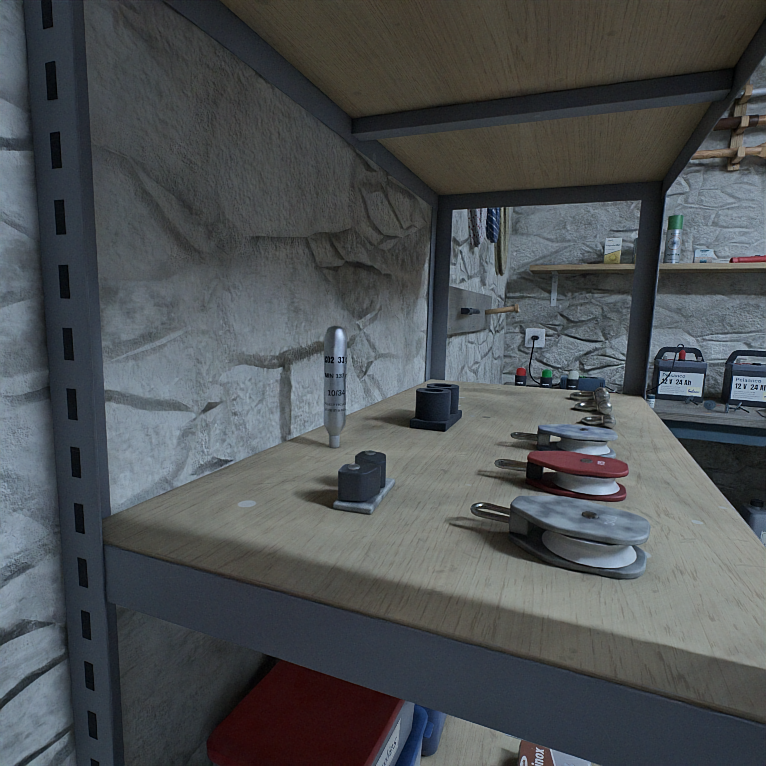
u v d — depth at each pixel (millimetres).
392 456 524
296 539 328
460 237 1349
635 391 996
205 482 431
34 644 321
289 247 564
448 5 419
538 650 226
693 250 2047
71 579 330
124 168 356
